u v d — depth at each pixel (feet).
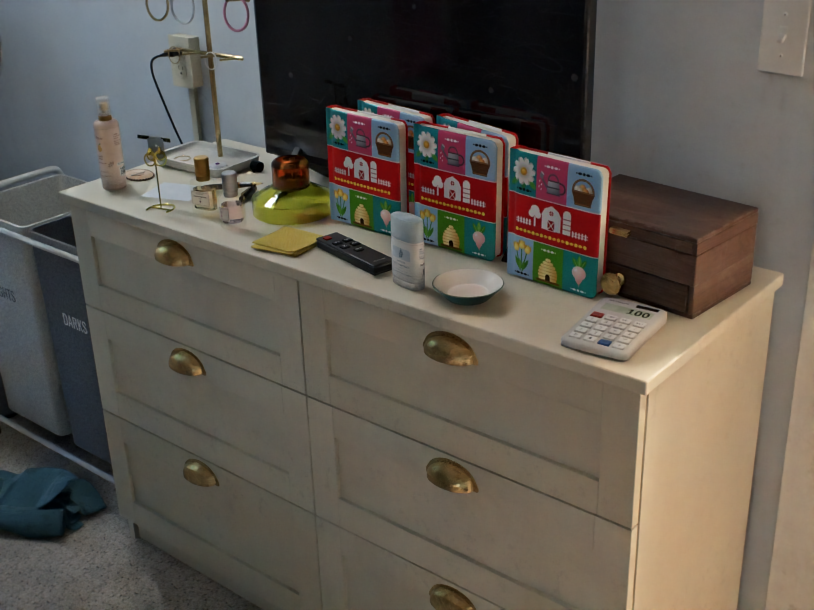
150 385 7.492
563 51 5.625
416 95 6.341
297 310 6.184
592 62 5.598
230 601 7.779
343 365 6.132
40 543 8.444
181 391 7.271
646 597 5.506
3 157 10.564
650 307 5.292
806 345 5.858
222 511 7.448
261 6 6.898
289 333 6.299
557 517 5.444
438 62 6.160
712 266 5.303
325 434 6.402
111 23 8.800
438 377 5.683
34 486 8.840
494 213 5.892
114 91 9.079
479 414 5.584
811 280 5.717
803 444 6.069
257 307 6.450
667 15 5.777
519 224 5.693
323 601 6.993
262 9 6.901
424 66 6.233
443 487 5.766
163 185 7.332
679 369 5.118
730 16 5.564
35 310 8.841
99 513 8.773
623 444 5.024
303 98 6.936
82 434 9.067
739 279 5.547
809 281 5.726
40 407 9.380
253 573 7.413
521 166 5.560
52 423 9.343
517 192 5.636
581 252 5.485
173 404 7.388
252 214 6.791
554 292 5.636
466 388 5.581
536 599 5.738
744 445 6.078
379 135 6.176
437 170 6.026
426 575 6.248
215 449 7.198
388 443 6.072
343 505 6.522
